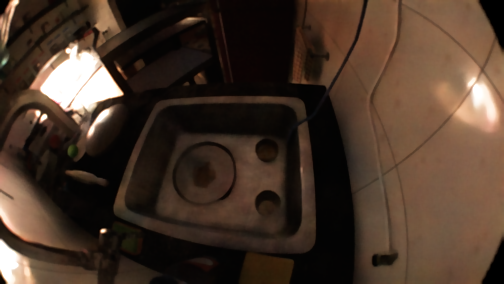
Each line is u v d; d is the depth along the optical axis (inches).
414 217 4.87
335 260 9.85
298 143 16.54
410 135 6.02
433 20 2.34
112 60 20.66
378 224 8.00
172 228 12.56
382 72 7.58
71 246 6.31
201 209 20.44
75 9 30.79
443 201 3.13
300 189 14.14
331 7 14.11
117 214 13.32
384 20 6.26
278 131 23.75
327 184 13.44
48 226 6.05
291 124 20.50
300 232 11.56
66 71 39.60
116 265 4.75
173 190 22.15
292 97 19.46
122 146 18.28
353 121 13.30
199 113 22.32
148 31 22.98
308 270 9.82
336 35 14.78
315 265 9.95
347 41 12.52
